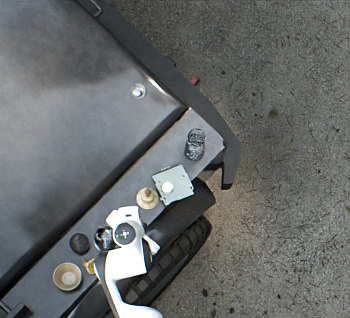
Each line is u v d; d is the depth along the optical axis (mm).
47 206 3551
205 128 3794
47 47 3667
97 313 3770
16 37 3645
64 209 3564
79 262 3618
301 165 4943
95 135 3646
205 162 3772
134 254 3059
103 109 3672
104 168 3630
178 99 3761
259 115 4945
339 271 4888
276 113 4959
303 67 5033
